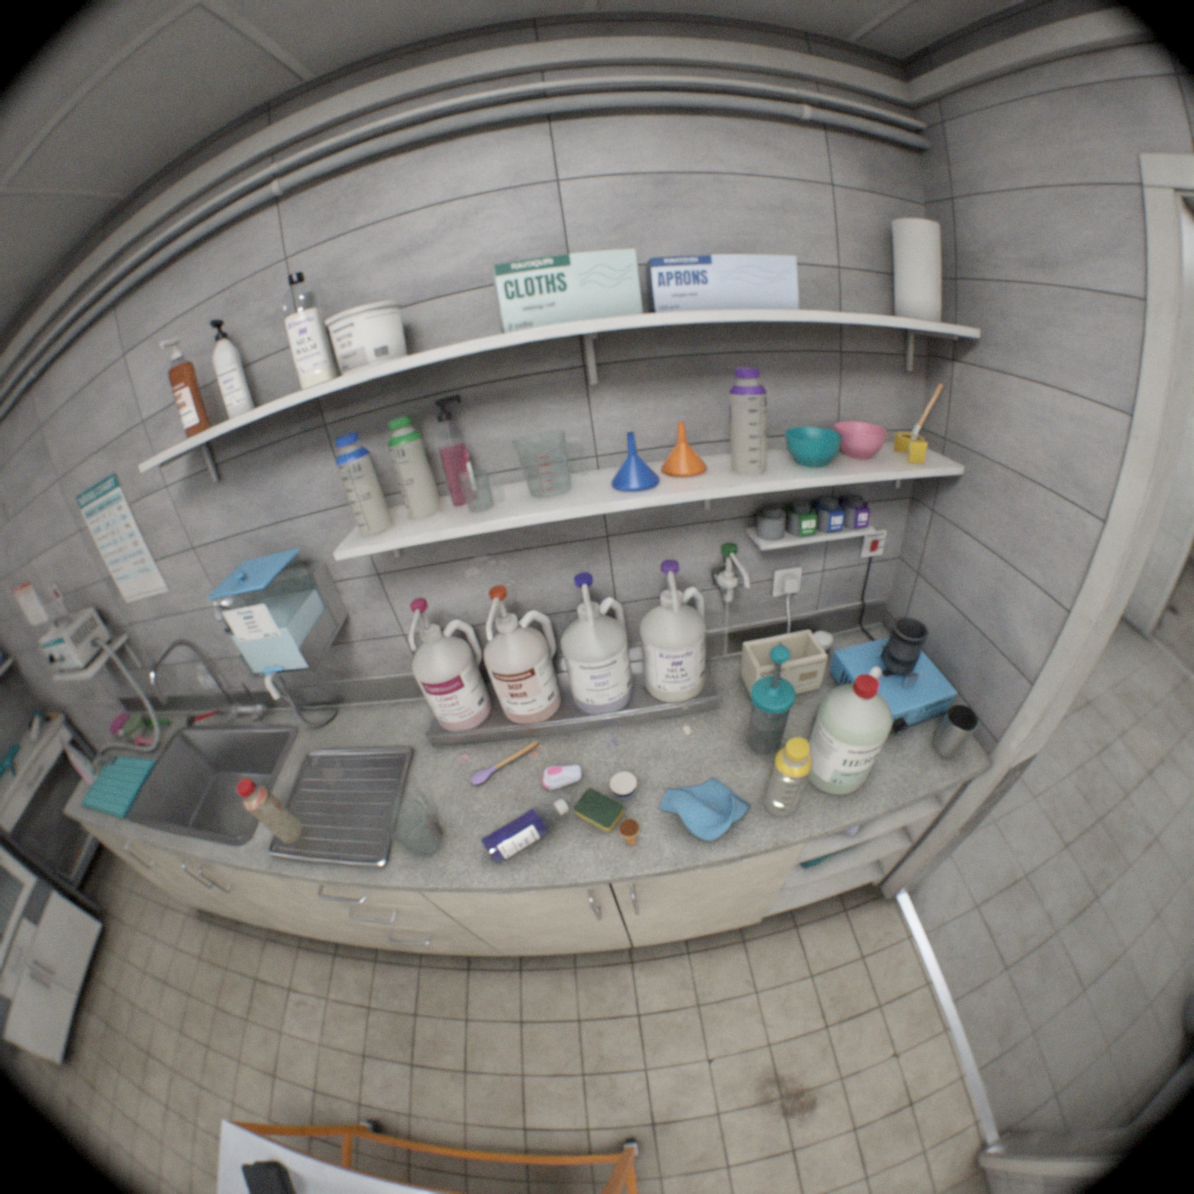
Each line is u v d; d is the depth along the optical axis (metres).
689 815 0.816
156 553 0.940
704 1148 0.610
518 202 0.665
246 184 0.500
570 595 1.148
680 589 1.168
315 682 1.235
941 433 0.893
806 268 0.762
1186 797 0.829
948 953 0.954
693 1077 0.838
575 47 0.460
